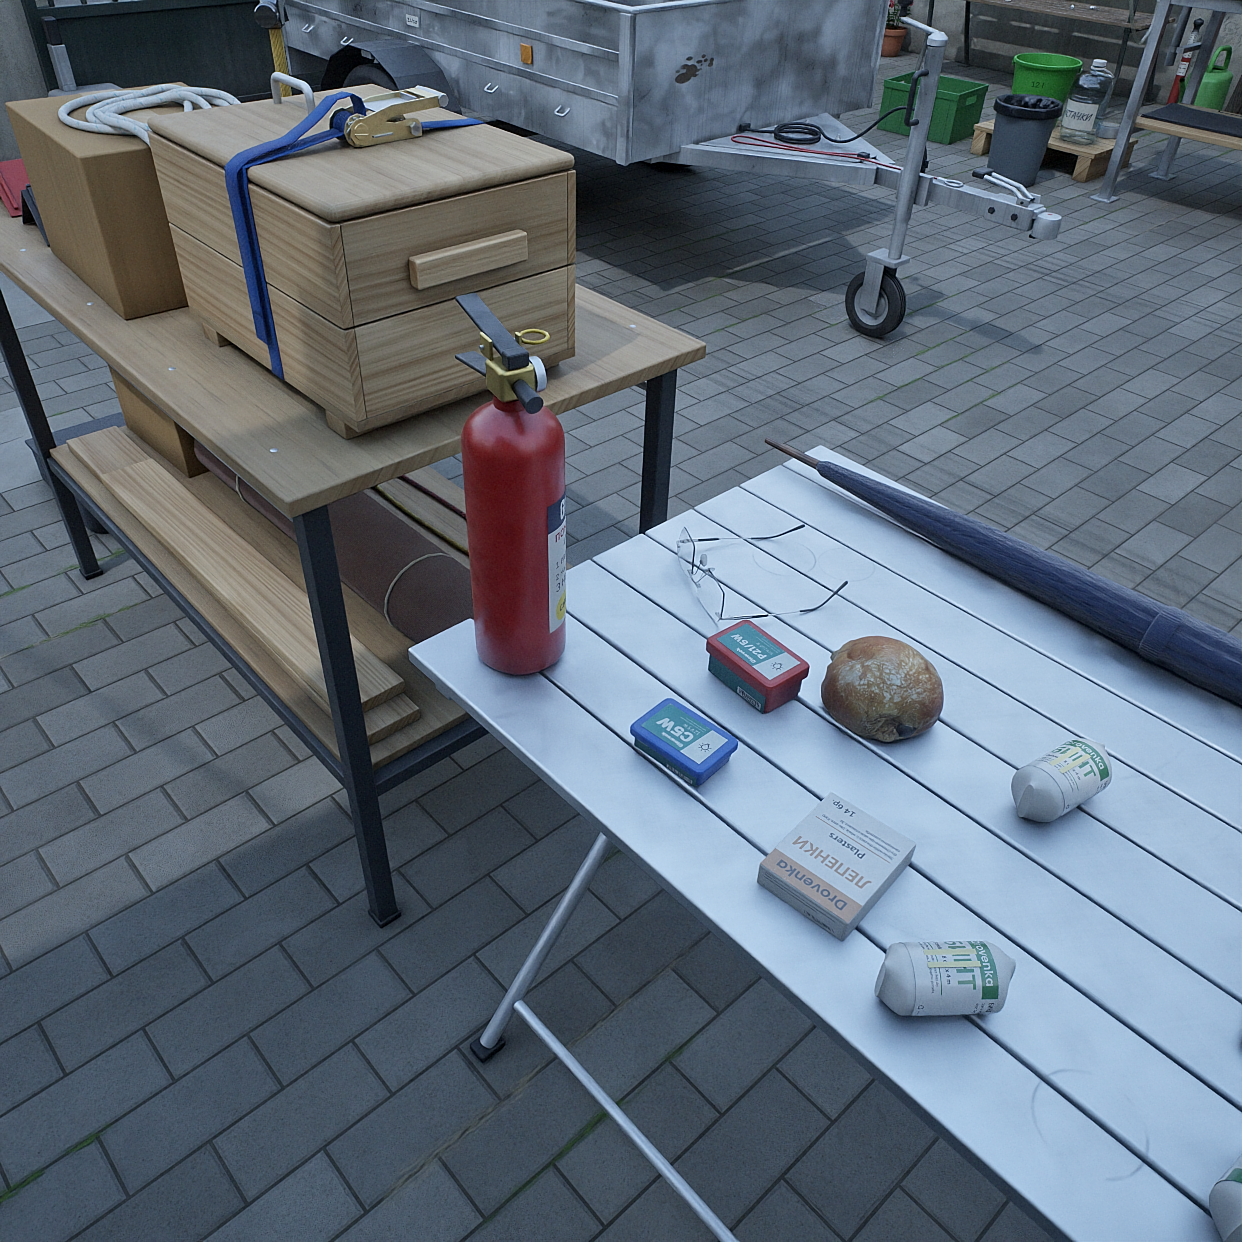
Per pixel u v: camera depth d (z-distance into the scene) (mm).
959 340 3236
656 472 1454
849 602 1038
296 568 1718
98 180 1249
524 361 769
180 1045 1390
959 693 932
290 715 1473
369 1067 1374
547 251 1151
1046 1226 596
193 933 1523
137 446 1965
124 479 1835
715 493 2503
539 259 1149
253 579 1622
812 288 3535
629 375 1281
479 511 828
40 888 1576
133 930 1524
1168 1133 632
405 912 1561
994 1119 635
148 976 1467
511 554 843
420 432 1148
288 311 1104
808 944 726
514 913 1565
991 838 804
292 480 1063
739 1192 1266
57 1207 1232
